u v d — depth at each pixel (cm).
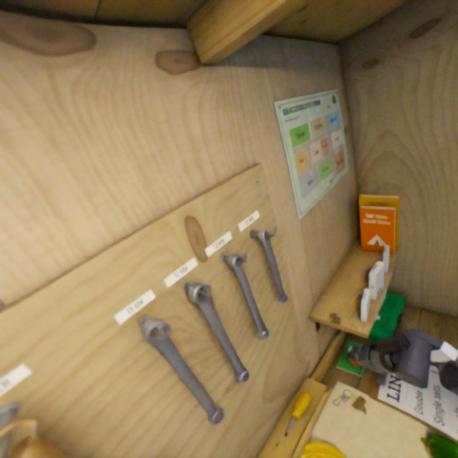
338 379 88.7
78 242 27.7
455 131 68.6
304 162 63.3
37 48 22.6
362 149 91.0
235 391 50.6
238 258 42.5
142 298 33.0
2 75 21.1
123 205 31.4
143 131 32.2
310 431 63.5
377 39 70.0
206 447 45.6
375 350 62.1
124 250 30.7
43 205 24.6
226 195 42.8
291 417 68.7
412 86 70.1
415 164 80.4
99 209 29.2
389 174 88.5
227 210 43.3
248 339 51.7
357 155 93.6
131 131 31.0
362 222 90.2
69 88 24.9
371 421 73.2
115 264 30.0
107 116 28.5
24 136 22.6
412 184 84.3
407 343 51.9
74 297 26.5
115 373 30.7
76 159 26.6
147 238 32.9
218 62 38.5
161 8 28.8
